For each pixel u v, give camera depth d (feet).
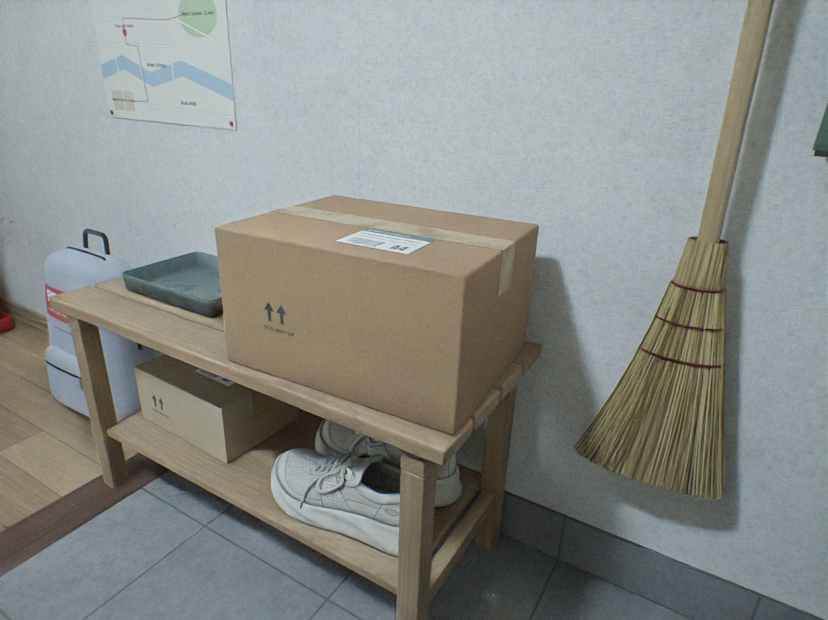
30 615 2.910
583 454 2.843
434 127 2.907
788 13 2.033
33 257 5.673
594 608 3.049
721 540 2.799
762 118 2.171
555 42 2.474
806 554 2.604
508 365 2.651
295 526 2.902
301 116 3.336
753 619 2.822
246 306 2.467
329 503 2.851
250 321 2.486
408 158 3.046
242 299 2.464
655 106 2.349
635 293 2.637
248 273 2.393
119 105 4.185
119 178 4.484
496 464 3.166
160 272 3.658
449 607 3.028
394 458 3.138
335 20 3.013
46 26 4.356
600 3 2.335
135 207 4.494
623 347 2.750
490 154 2.794
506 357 2.588
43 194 5.180
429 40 2.773
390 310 2.095
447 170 2.946
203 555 3.303
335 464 2.873
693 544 2.885
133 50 3.914
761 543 2.698
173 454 3.416
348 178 3.299
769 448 2.542
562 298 2.835
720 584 2.855
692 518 2.843
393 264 2.021
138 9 3.761
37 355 5.521
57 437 4.312
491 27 2.597
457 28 2.682
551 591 3.142
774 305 2.351
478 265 2.009
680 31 2.221
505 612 3.010
